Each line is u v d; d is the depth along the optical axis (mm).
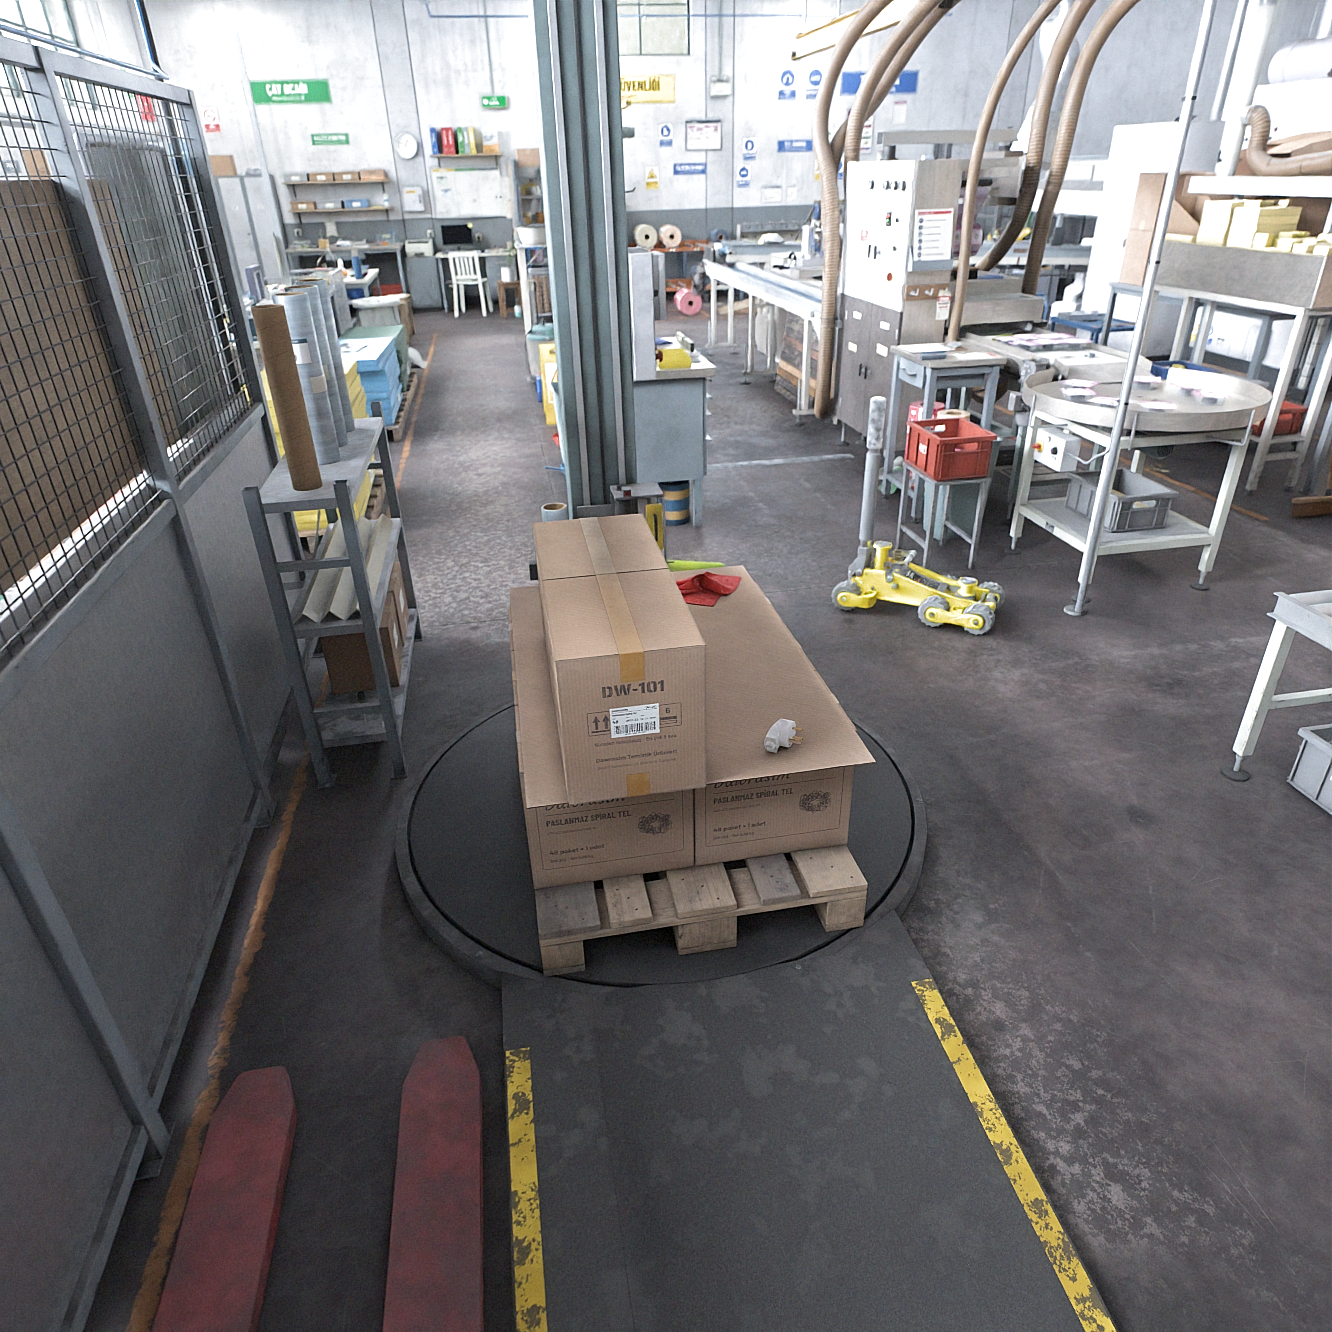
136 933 1893
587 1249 1633
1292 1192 1734
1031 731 3148
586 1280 1591
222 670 2559
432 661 3712
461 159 12712
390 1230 1714
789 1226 1662
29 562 1690
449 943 2276
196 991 2118
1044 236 5724
